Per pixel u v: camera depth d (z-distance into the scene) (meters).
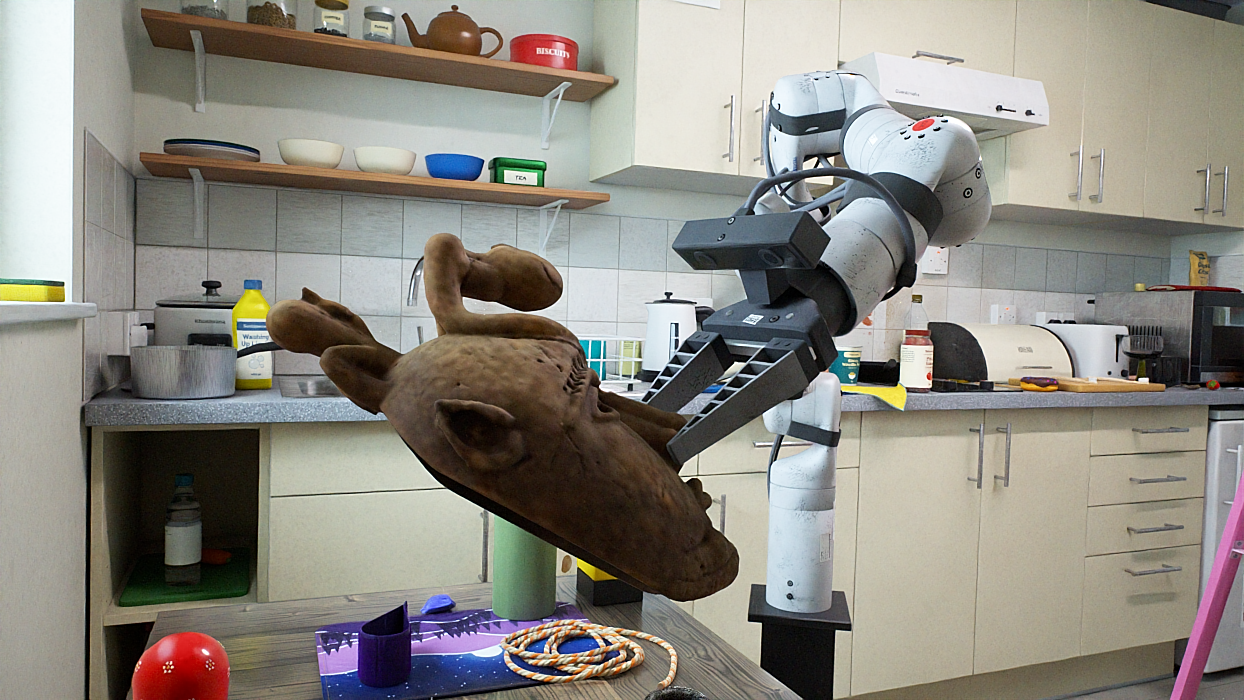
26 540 1.131
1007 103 2.400
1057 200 2.700
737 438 1.991
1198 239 3.291
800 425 1.185
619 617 1.042
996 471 2.305
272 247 2.129
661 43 2.155
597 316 2.469
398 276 2.249
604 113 2.331
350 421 1.658
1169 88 2.873
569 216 2.425
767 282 0.596
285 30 1.913
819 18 2.331
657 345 2.276
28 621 1.147
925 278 2.922
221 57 2.071
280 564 1.621
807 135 0.961
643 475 0.493
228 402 1.538
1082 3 2.703
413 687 0.826
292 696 0.806
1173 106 2.884
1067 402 2.339
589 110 2.437
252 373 1.765
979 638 2.308
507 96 2.344
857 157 0.802
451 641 0.943
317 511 1.642
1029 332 2.799
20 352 1.090
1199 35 2.917
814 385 1.188
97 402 1.478
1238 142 3.020
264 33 1.897
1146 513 2.540
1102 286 3.249
